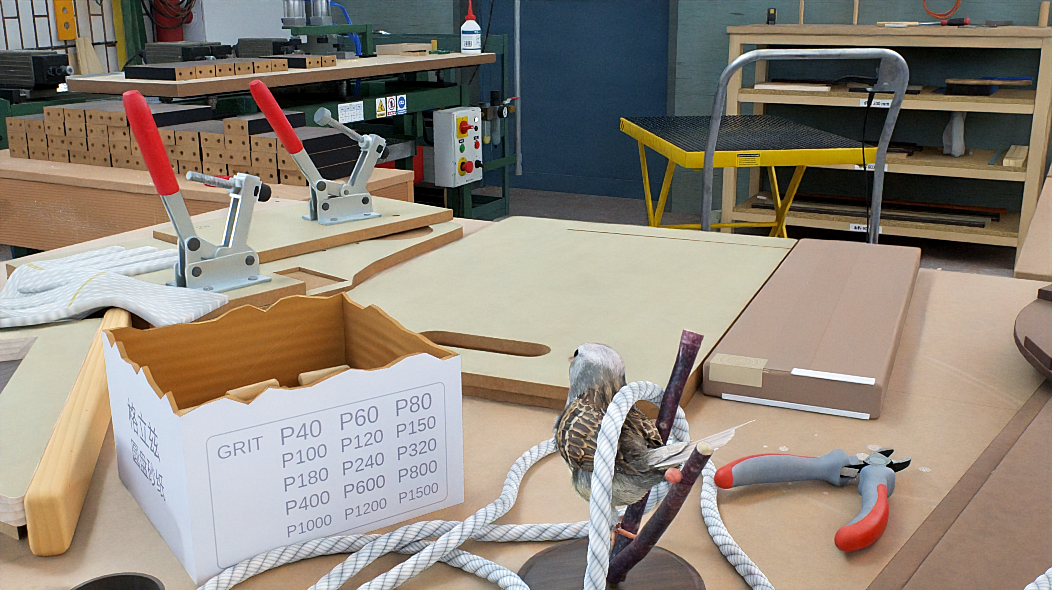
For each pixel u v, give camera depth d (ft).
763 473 1.802
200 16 15.807
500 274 3.015
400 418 1.670
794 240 3.416
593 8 16.488
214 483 1.510
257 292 2.769
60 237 6.699
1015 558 1.443
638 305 2.705
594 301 2.742
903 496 1.793
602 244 3.374
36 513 1.575
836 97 13.019
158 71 7.602
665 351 2.353
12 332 2.381
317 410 1.580
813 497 1.791
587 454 1.363
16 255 8.135
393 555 1.612
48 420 1.883
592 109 16.913
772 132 8.741
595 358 1.453
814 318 2.518
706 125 9.252
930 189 14.119
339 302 2.047
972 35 12.093
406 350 1.850
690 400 2.224
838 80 7.157
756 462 1.800
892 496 1.793
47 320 2.417
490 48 12.958
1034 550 1.464
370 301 2.753
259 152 6.192
